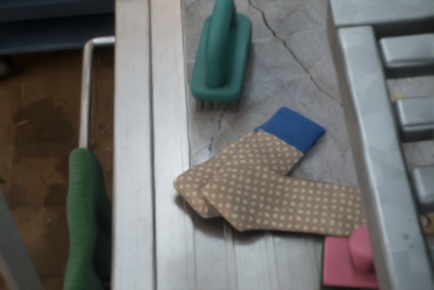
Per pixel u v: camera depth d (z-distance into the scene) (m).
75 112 2.271
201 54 1.121
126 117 1.121
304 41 1.184
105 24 2.261
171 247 1.000
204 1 1.245
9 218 1.206
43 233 2.040
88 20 2.274
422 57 0.448
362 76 0.441
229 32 1.143
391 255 0.375
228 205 0.987
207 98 1.085
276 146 1.055
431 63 0.448
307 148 1.056
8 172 2.160
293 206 1.002
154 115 1.126
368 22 0.466
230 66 1.104
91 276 1.029
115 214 1.028
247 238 1.001
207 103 1.124
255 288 0.960
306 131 1.067
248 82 1.143
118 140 1.098
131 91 1.149
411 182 0.400
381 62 0.448
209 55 1.056
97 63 2.377
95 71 2.359
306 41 1.184
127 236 1.008
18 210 2.086
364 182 0.413
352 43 0.456
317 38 1.186
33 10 2.125
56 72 2.365
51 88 2.329
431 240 0.982
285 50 1.175
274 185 1.010
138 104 1.134
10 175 2.153
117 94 1.147
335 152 1.062
